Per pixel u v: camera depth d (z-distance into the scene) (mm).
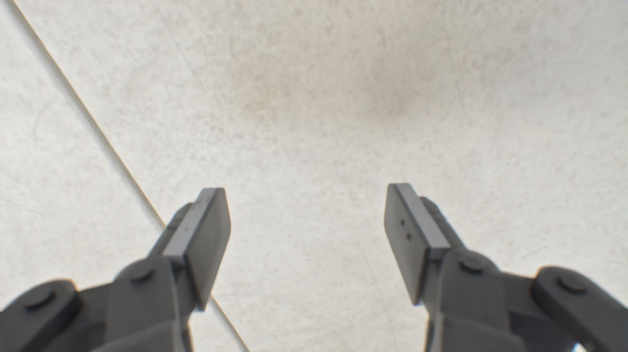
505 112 163
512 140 171
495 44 147
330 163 176
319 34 143
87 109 159
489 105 161
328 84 154
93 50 145
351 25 142
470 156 176
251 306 234
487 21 142
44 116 159
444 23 142
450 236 85
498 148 174
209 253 90
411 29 143
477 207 193
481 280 64
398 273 220
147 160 173
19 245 200
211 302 234
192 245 77
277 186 183
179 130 165
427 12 140
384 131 167
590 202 193
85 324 62
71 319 62
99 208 188
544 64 152
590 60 151
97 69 149
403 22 142
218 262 99
